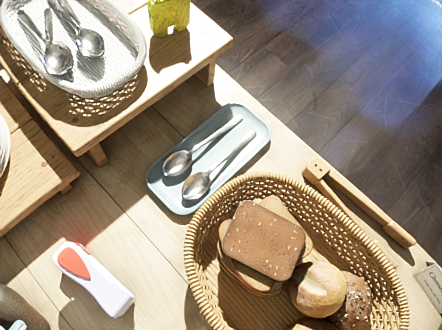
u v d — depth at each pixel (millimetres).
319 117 1580
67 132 461
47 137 504
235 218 452
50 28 496
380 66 1739
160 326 474
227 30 1741
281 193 536
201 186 553
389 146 1550
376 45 1797
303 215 539
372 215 555
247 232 446
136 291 489
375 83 1690
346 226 490
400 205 1438
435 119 1640
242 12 1801
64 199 533
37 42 512
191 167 568
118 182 552
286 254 439
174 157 565
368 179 1474
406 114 1633
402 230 531
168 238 523
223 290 497
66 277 488
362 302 459
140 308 481
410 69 1755
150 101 500
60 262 425
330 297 430
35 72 498
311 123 1563
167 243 520
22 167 482
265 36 1748
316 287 440
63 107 475
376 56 1765
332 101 1622
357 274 516
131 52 519
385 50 1790
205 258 511
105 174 555
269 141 608
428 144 1576
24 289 475
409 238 526
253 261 432
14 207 458
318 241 537
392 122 1605
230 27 1751
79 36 497
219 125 606
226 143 593
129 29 517
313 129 1551
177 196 546
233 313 485
